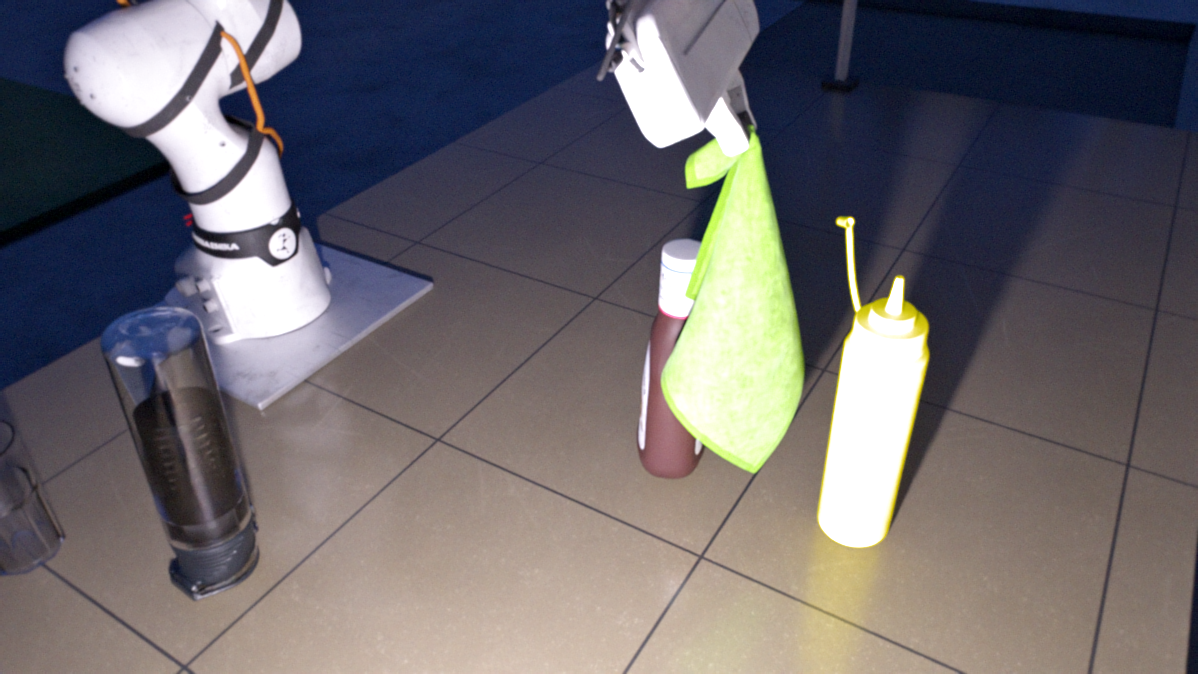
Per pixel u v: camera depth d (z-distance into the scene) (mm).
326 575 765
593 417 927
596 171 1433
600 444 892
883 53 4163
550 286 1145
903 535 779
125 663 699
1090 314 1050
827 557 762
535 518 812
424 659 693
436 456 886
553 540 789
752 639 697
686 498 826
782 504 815
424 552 783
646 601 731
